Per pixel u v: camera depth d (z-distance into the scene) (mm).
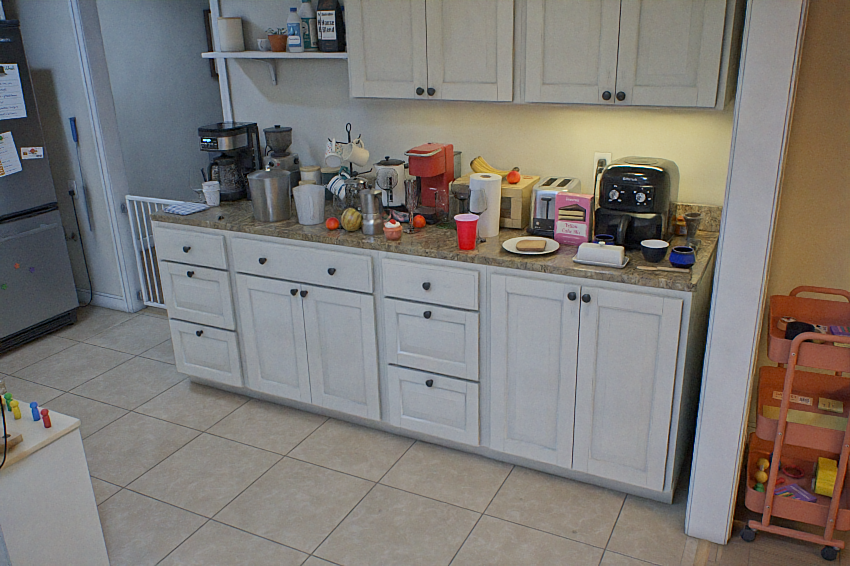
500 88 2759
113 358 4068
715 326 2294
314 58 3468
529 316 2649
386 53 2926
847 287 2745
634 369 2531
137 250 4562
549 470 2945
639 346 2494
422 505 2782
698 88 2448
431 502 2797
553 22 2593
